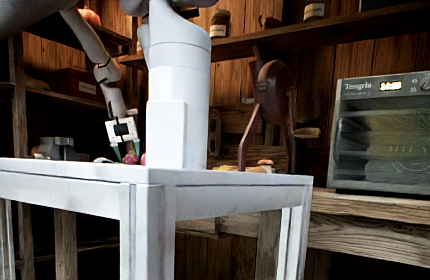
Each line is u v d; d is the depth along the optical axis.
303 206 0.638
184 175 0.366
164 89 0.510
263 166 1.163
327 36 1.188
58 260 1.501
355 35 1.166
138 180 0.333
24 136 1.416
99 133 2.122
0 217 1.292
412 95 0.814
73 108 1.788
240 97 1.580
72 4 1.174
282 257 0.670
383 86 0.842
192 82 0.512
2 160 0.474
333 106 1.353
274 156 1.434
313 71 1.380
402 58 1.205
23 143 1.417
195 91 0.517
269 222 0.913
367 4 1.048
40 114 1.888
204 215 0.407
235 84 1.581
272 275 0.927
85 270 2.256
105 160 1.375
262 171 0.994
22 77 1.378
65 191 0.405
